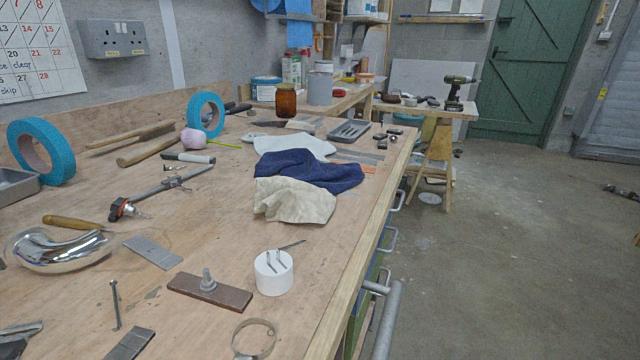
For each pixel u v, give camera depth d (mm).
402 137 883
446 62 3446
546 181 2724
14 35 591
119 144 788
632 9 2654
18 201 521
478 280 1606
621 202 2398
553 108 3341
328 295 346
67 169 548
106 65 764
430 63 3512
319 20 1570
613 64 2767
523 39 3258
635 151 3066
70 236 436
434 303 1463
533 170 2945
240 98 1279
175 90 954
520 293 1529
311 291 351
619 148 3101
